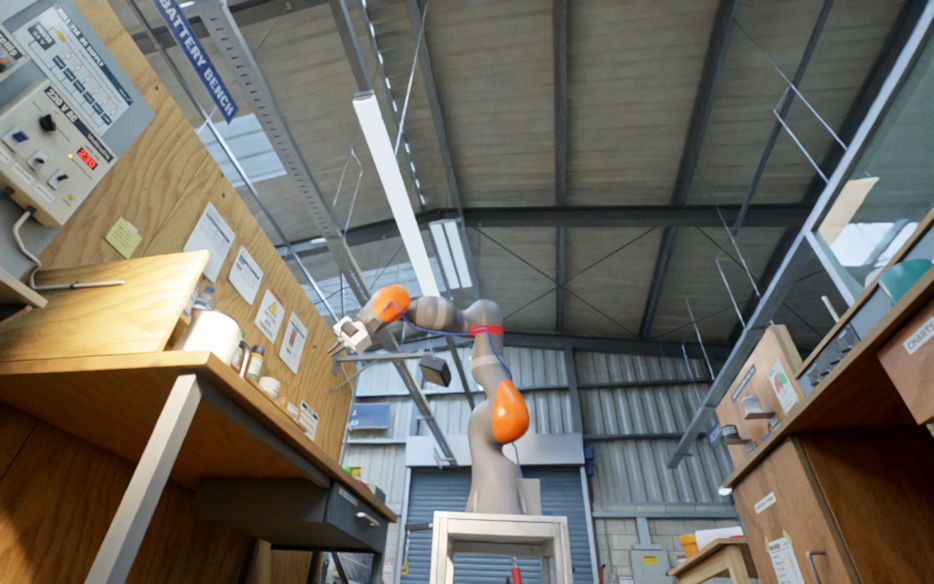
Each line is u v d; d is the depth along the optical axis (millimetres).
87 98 1324
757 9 4509
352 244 7368
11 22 1133
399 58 5688
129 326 1005
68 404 1109
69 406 1119
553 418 8576
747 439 2391
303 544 1872
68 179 1193
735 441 2420
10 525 1124
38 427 1208
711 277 7541
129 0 4412
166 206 1714
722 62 4764
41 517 1197
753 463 1310
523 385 9125
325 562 7248
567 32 5057
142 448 1352
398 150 6671
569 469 7721
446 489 7939
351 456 8940
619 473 7720
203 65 2210
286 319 2513
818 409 1017
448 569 1501
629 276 7938
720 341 8796
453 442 8161
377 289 9084
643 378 8671
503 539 1492
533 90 5677
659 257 7420
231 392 990
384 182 2363
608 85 5429
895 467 1031
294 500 1451
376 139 2155
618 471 7750
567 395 8771
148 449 816
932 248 1073
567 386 8732
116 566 703
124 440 1303
